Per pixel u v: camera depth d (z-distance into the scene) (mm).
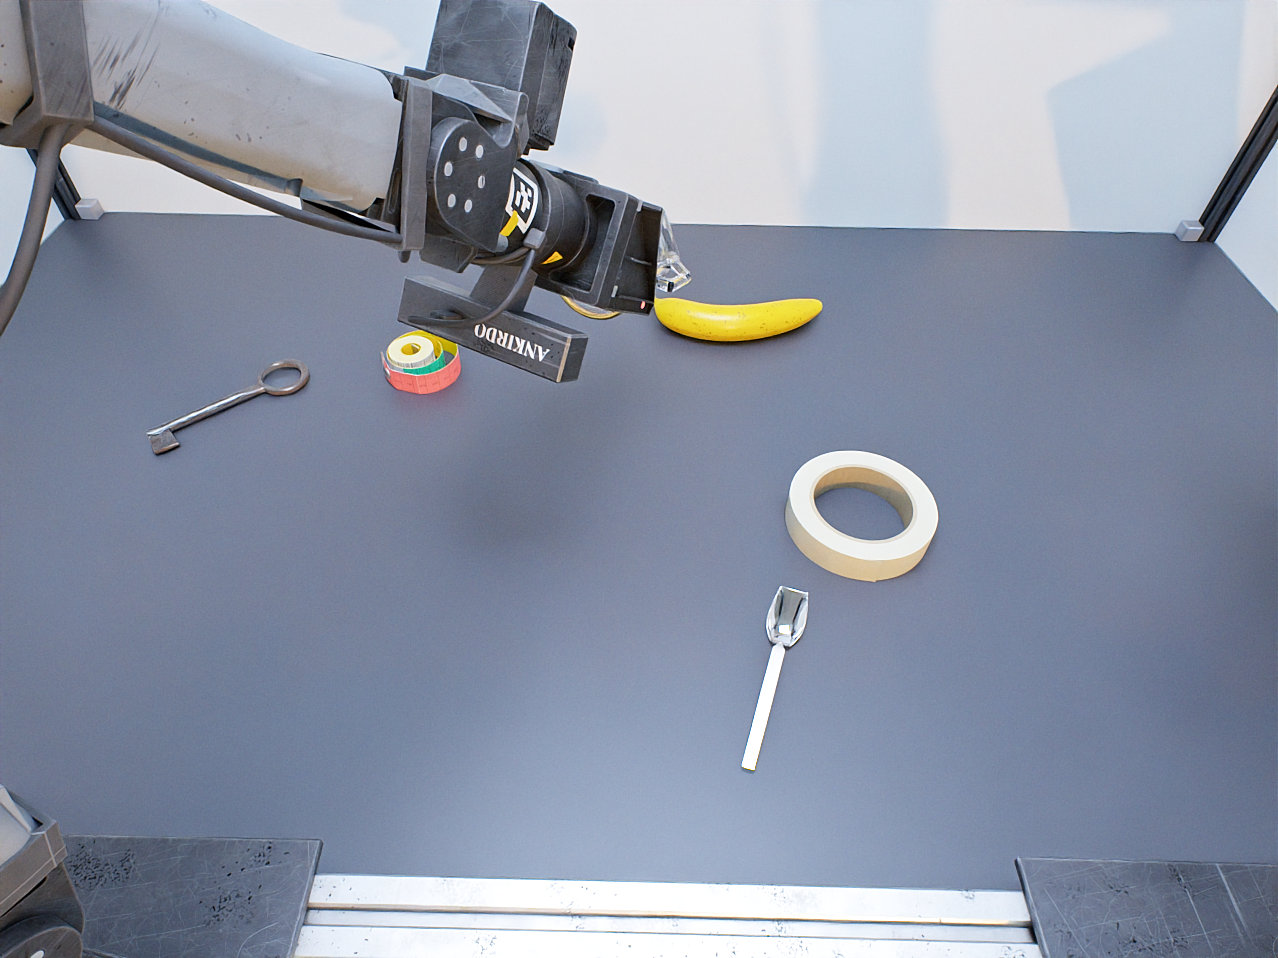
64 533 629
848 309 842
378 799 492
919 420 727
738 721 528
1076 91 837
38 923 289
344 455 690
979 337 811
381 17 798
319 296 848
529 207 444
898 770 507
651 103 854
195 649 561
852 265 898
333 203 321
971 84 834
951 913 415
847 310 841
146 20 226
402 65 831
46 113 202
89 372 760
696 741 519
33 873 282
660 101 852
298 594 593
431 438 705
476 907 415
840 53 814
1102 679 552
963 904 418
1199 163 890
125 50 223
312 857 425
